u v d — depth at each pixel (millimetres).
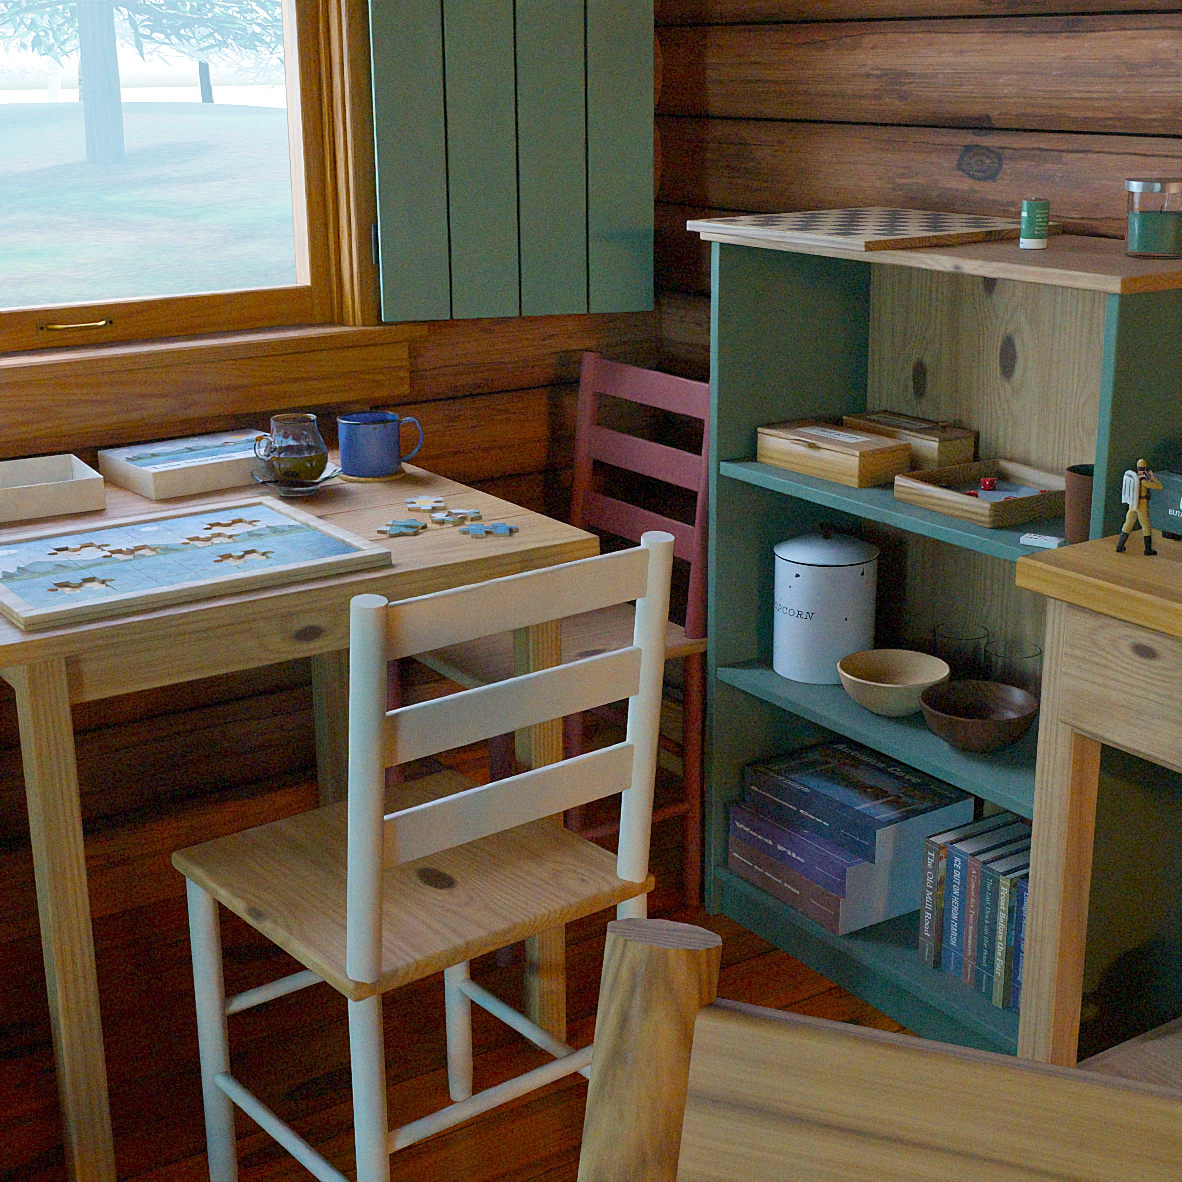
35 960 2718
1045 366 2451
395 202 2774
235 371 2764
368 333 2840
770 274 2601
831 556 2590
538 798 1825
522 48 2756
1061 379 2431
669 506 3299
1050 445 2467
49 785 1969
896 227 2354
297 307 2870
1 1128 2293
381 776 1670
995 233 2322
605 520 2933
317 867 1986
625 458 2875
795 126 2870
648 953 516
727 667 2714
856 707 2545
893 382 2709
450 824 1759
